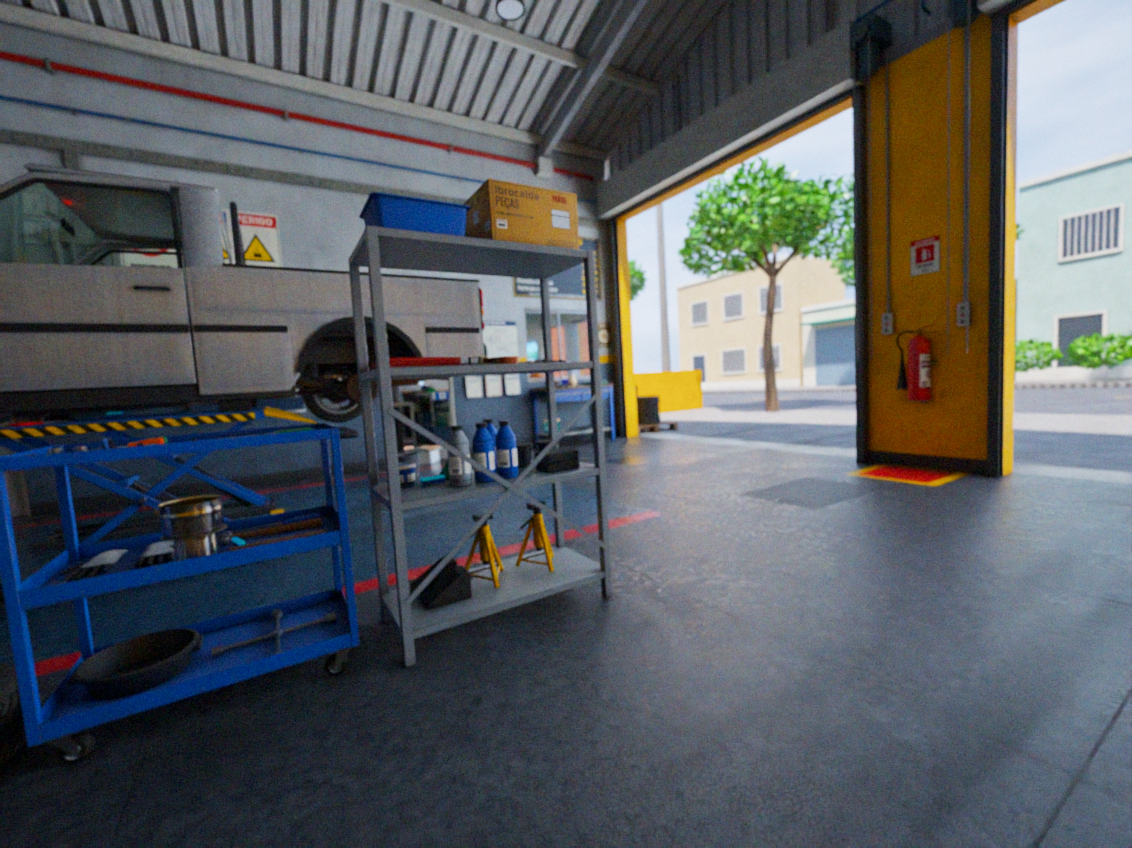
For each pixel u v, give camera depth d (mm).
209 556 1428
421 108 6185
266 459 5513
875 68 4191
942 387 4183
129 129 4797
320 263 5727
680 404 13434
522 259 1983
